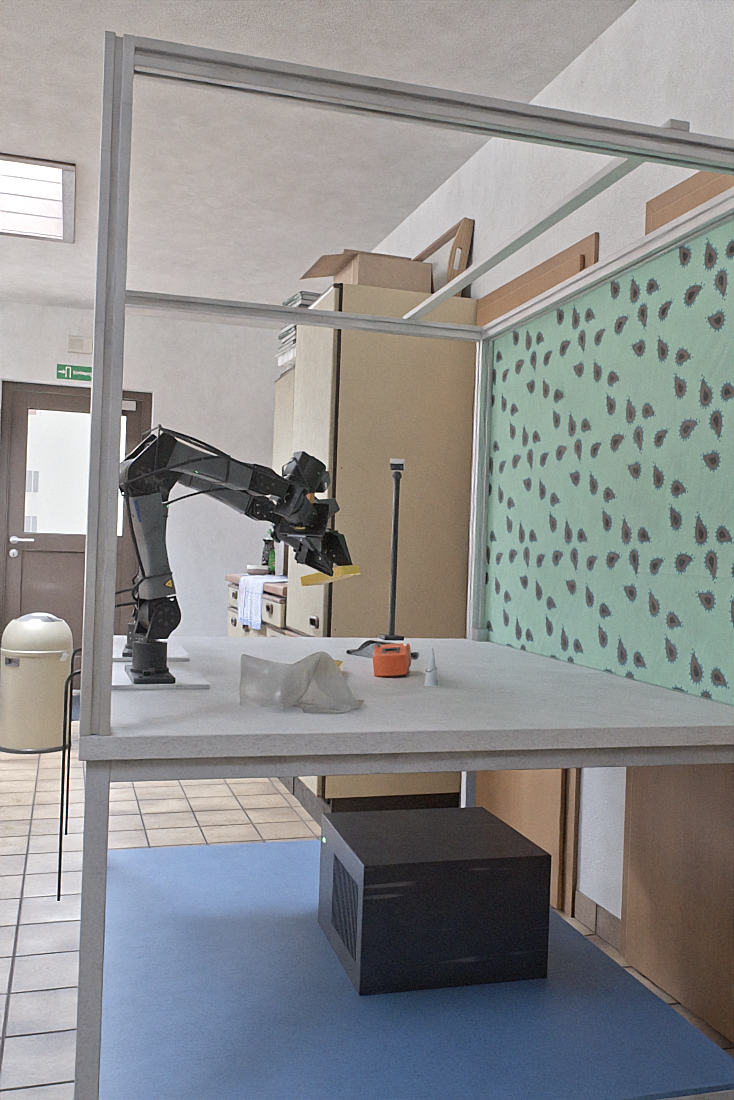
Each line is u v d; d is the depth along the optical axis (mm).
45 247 5082
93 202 4376
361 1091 1462
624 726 1458
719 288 1776
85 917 1254
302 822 3647
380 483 3489
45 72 3167
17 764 4412
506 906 1849
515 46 2901
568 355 2350
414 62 3018
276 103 3331
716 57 2301
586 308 2270
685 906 2251
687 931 2241
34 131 3632
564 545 2336
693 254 1859
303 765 1331
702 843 2199
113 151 1255
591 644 2192
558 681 1951
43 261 5341
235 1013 1690
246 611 4737
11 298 6199
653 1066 1563
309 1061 1542
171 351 6604
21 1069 1890
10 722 4647
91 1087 1258
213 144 3692
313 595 3567
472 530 2822
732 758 1518
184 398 6634
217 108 3385
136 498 1702
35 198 4854
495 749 1398
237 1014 1687
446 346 3562
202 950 1947
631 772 2512
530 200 3224
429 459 3546
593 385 2224
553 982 1858
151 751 1265
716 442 1769
